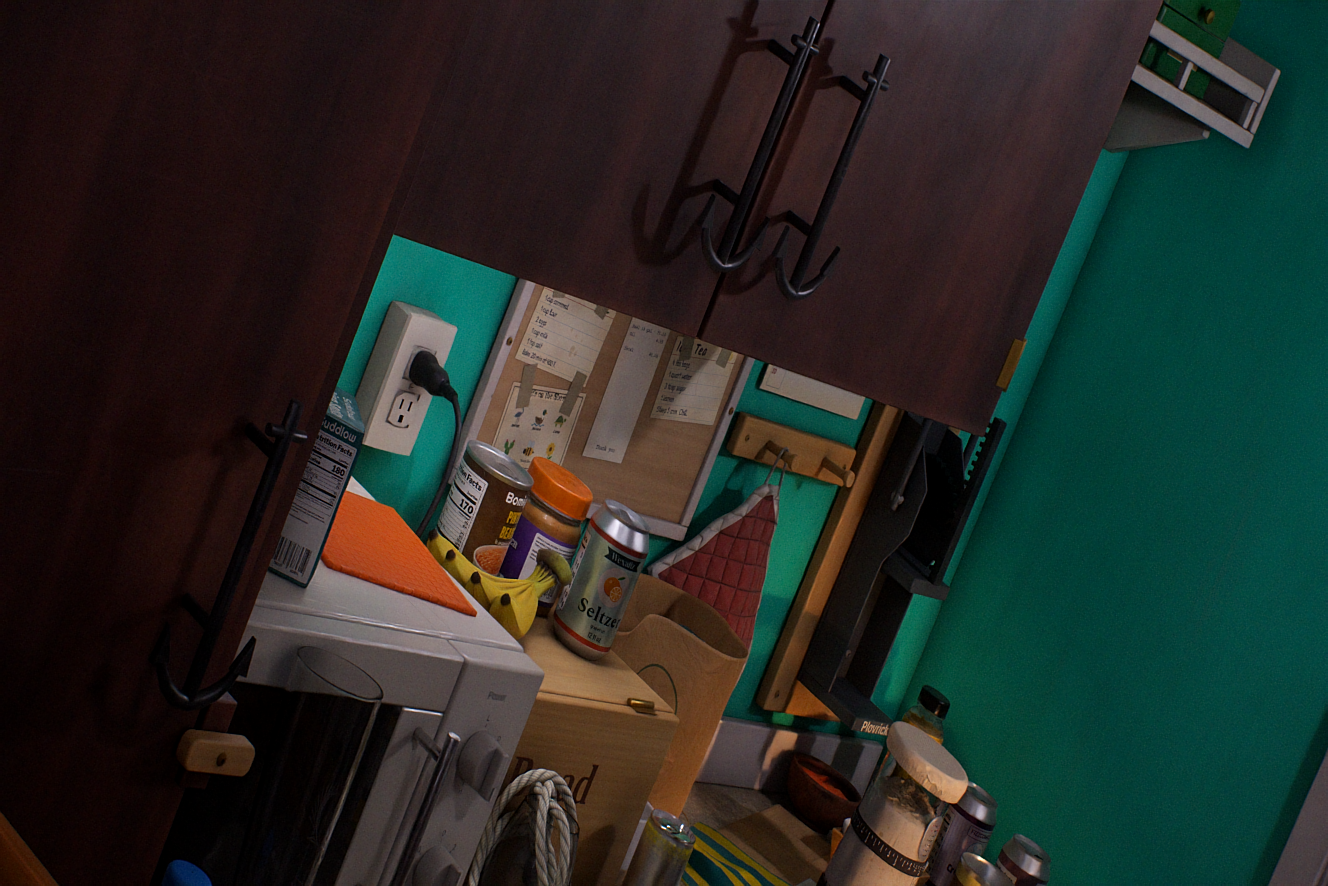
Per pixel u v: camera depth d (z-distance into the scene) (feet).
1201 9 11.346
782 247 8.534
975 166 9.324
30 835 6.675
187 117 6.191
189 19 6.093
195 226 6.326
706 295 8.566
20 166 5.920
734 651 10.706
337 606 7.879
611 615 9.653
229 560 6.802
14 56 5.805
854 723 11.558
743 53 8.261
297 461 6.939
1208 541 11.765
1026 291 9.832
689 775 10.710
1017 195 9.566
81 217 6.087
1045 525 12.233
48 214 6.020
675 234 8.352
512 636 9.186
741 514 10.899
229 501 6.727
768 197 8.601
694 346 10.478
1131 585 11.955
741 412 10.870
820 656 11.687
